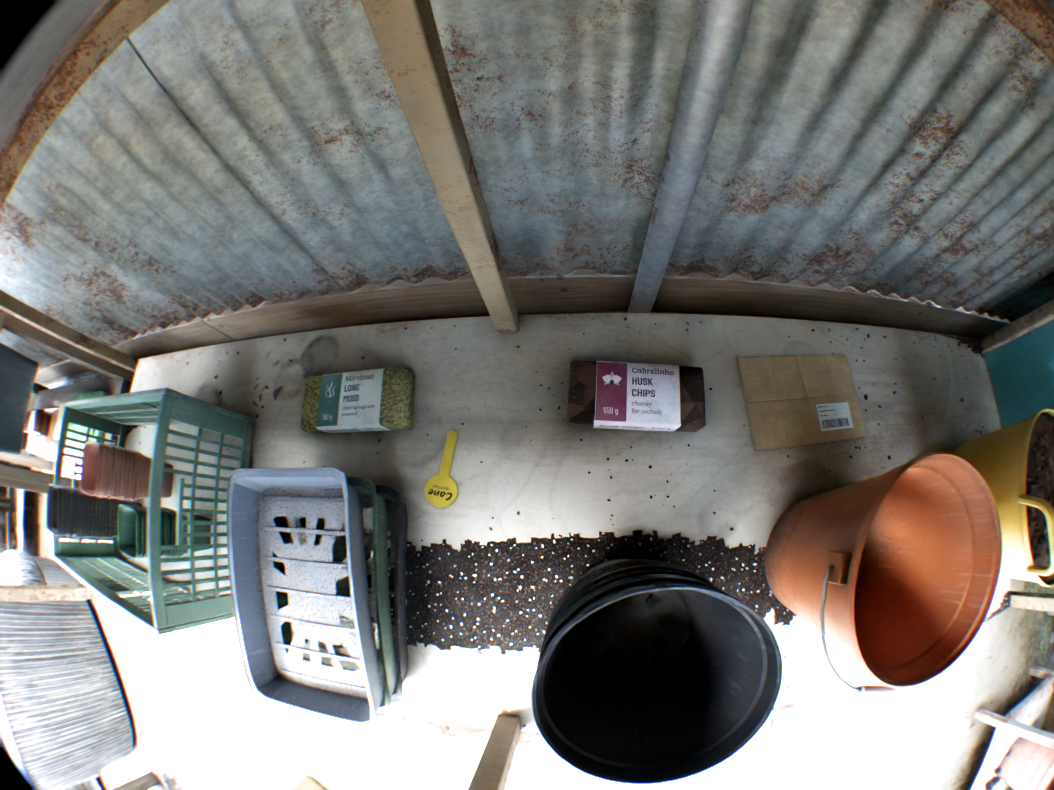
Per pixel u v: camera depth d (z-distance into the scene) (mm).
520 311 829
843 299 725
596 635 399
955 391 573
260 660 330
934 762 435
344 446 557
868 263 581
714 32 199
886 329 612
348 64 239
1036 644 498
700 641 337
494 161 418
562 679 282
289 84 237
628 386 533
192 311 656
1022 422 341
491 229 392
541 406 573
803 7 174
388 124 339
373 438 560
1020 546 273
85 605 511
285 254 546
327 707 311
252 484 404
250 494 406
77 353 442
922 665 244
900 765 462
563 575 500
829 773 495
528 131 384
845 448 546
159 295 566
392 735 566
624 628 372
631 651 363
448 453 551
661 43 257
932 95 208
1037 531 264
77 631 397
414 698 441
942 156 299
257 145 313
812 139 351
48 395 623
